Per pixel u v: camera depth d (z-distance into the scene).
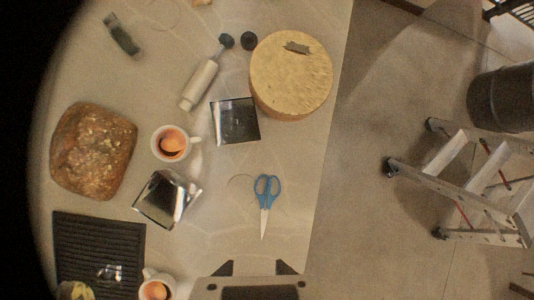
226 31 0.491
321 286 1.583
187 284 0.511
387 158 1.564
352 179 1.578
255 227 0.538
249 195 0.530
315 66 0.445
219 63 0.494
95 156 0.382
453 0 1.672
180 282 0.507
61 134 0.355
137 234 0.475
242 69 0.506
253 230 0.537
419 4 1.503
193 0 0.469
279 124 0.534
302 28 0.529
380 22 1.543
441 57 1.676
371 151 1.595
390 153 1.630
